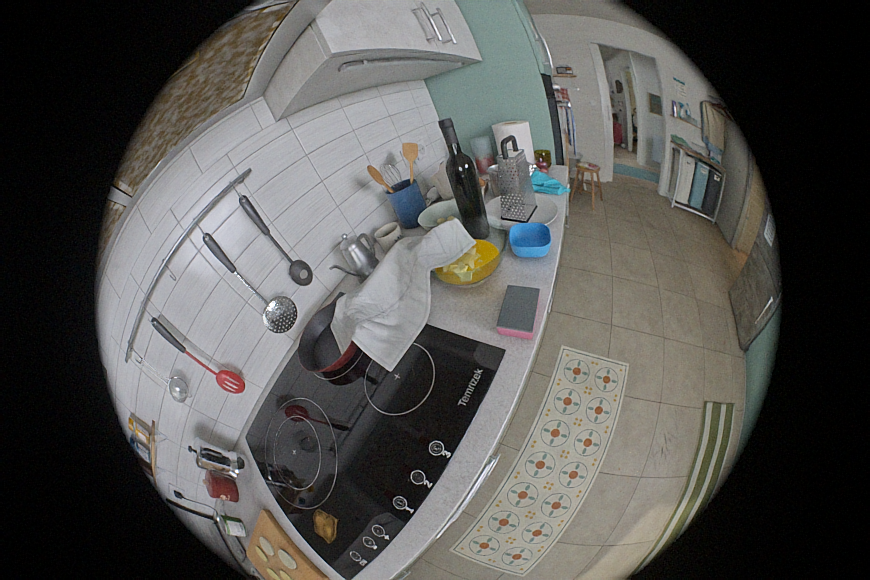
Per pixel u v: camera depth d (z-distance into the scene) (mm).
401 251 496
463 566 417
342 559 127
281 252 435
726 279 612
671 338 796
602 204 1826
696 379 528
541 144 741
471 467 243
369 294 491
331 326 517
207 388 300
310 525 182
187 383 241
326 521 194
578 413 851
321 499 231
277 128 346
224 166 268
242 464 269
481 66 542
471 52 442
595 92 1226
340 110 476
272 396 433
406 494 229
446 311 452
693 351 639
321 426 345
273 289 480
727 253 669
